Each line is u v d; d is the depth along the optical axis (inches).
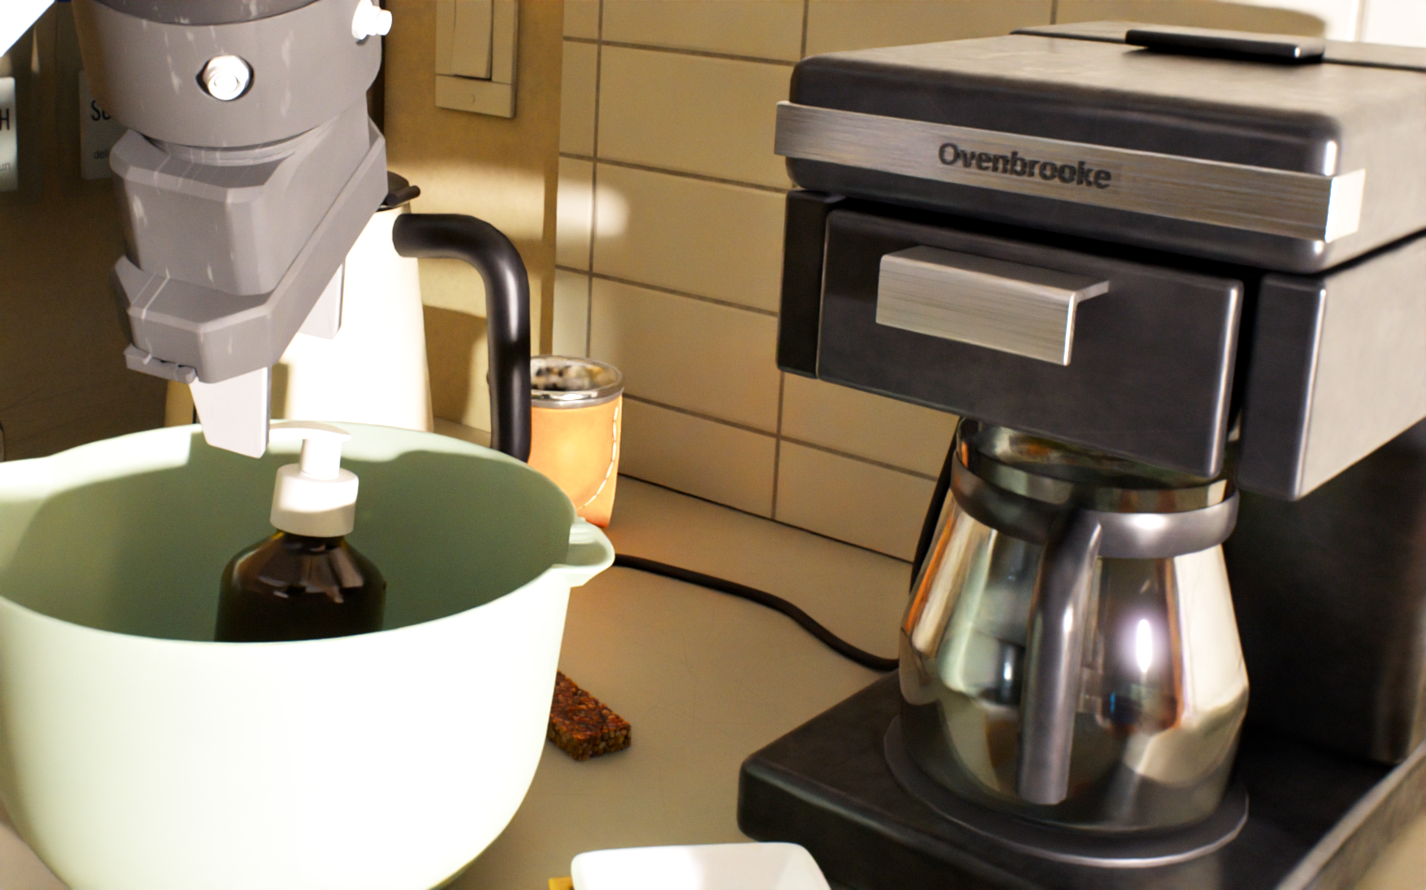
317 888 22.99
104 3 18.70
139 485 29.32
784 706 33.03
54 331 94.08
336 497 27.10
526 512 28.24
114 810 22.62
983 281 22.51
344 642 21.79
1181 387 22.00
